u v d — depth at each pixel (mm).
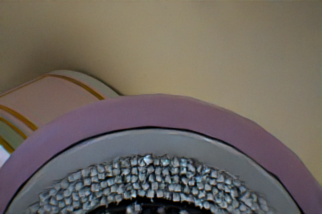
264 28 176
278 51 176
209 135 82
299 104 178
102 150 82
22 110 204
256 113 191
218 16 185
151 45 209
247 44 182
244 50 184
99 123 83
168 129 83
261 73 183
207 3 186
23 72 267
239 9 179
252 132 83
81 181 77
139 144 81
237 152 81
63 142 83
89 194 76
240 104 193
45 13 240
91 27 225
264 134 84
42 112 205
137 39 212
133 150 82
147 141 81
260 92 186
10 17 258
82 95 220
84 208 75
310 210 83
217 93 198
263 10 174
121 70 224
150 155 74
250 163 81
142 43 211
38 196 82
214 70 195
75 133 83
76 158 82
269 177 81
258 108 189
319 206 83
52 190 74
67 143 83
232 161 81
